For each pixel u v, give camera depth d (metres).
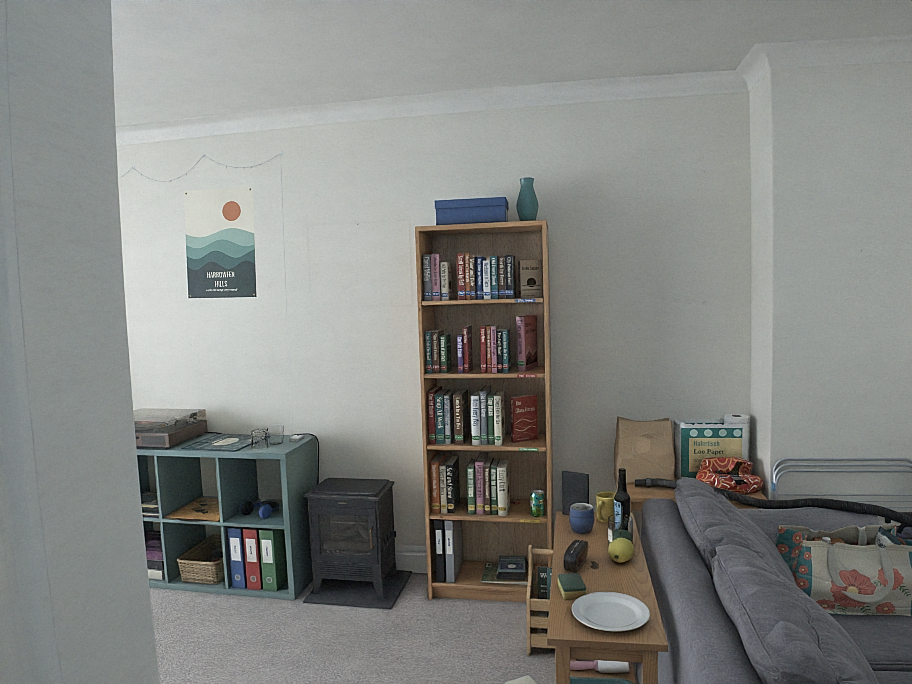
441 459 3.038
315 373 3.331
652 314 2.991
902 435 2.536
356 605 2.948
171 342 3.477
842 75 2.461
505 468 2.914
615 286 3.011
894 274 2.490
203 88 2.801
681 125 2.892
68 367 0.429
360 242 3.224
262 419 3.413
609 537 2.031
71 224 0.434
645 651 1.484
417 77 2.783
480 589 2.983
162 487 3.142
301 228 3.277
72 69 0.433
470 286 2.873
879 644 1.729
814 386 2.586
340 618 2.845
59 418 0.420
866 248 2.502
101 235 0.465
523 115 3.021
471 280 2.869
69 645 0.419
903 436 2.535
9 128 0.380
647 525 2.143
